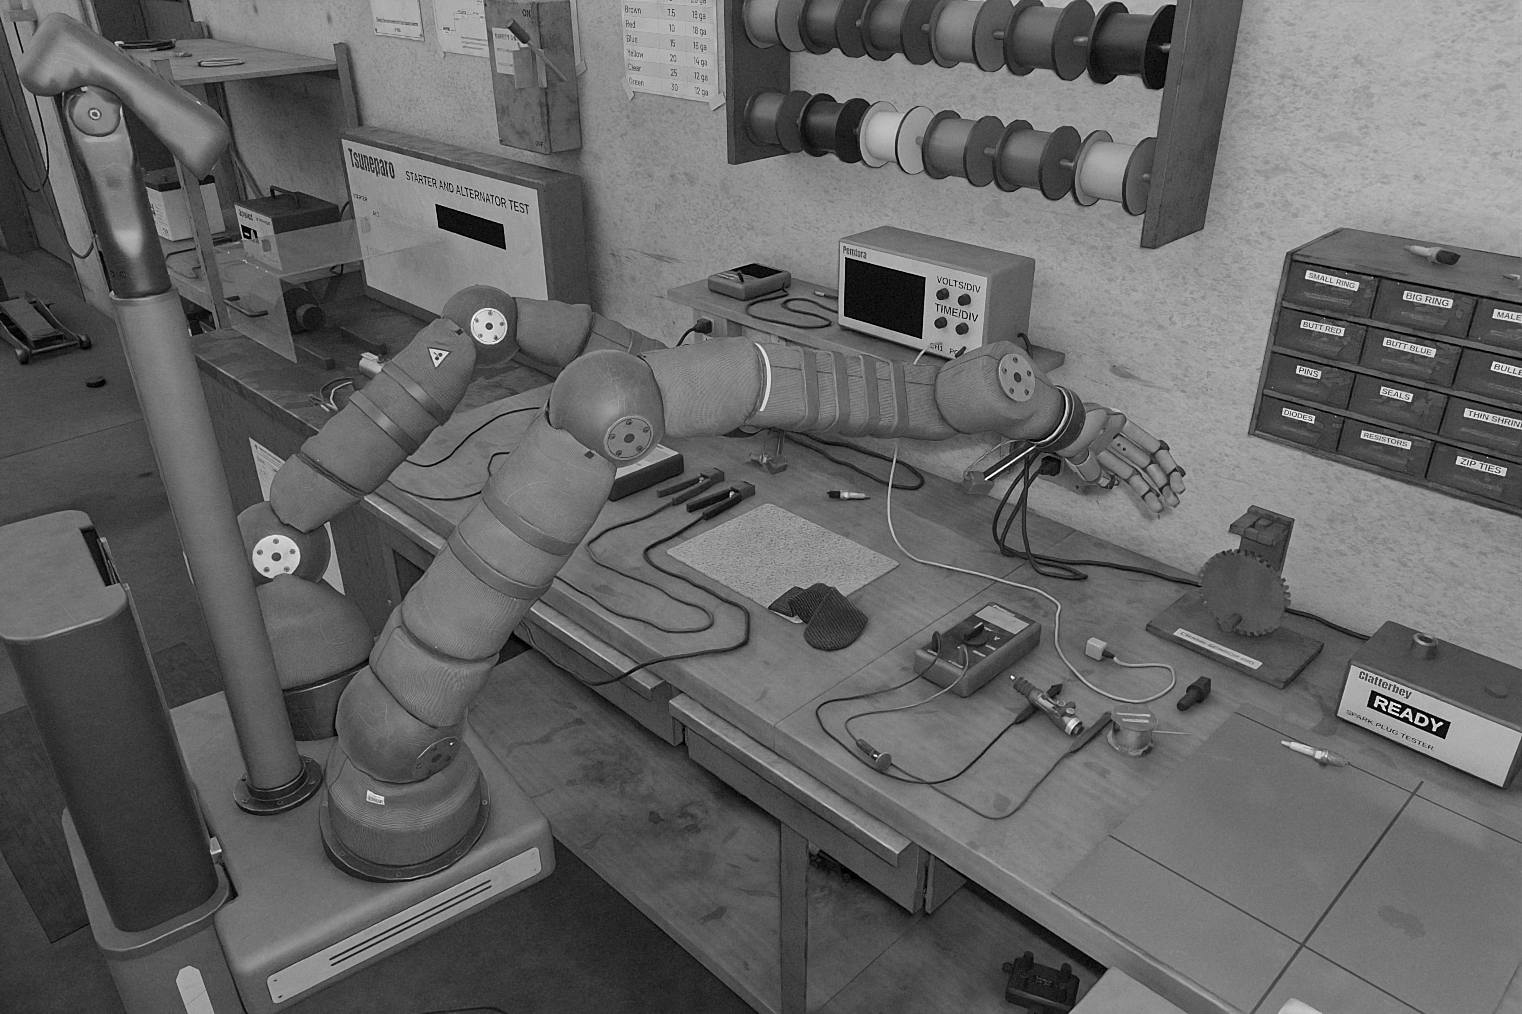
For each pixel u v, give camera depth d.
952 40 1.616
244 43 3.580
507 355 1.372
